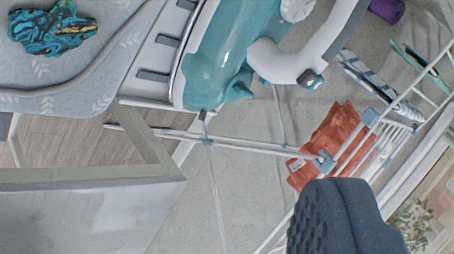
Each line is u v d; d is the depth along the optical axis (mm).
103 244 601
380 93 1095
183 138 1365
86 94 415
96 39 376
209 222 2032
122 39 397
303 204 78
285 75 406
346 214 63
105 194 520
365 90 1548
